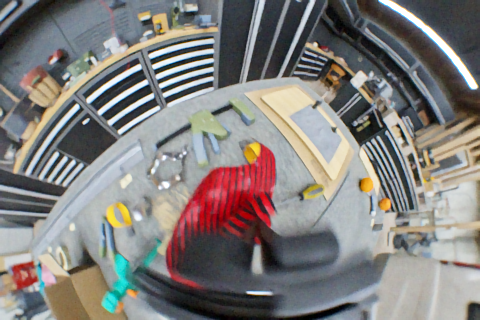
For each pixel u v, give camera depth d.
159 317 0.111
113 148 0.273
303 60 1.352
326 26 0.896
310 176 0.322
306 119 0.386
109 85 0.447
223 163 0.303
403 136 0.438
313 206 0.290
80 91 0.276
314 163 0.336
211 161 0.301
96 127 0.604
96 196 0.210
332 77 1.860
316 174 0.323
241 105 0.349
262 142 0.339
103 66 0.303
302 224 0.269
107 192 0.225
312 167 0.330
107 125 0.699
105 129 0.707
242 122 0.356
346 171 0.355
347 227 0.268
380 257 0.417
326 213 0.281
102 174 0.227
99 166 0.244
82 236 0.142
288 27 0.684
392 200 0.721
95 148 0.729
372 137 0.751
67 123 0.307
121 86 0.551
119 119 0.771
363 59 0.959
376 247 0.899
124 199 0.232
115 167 0.253
